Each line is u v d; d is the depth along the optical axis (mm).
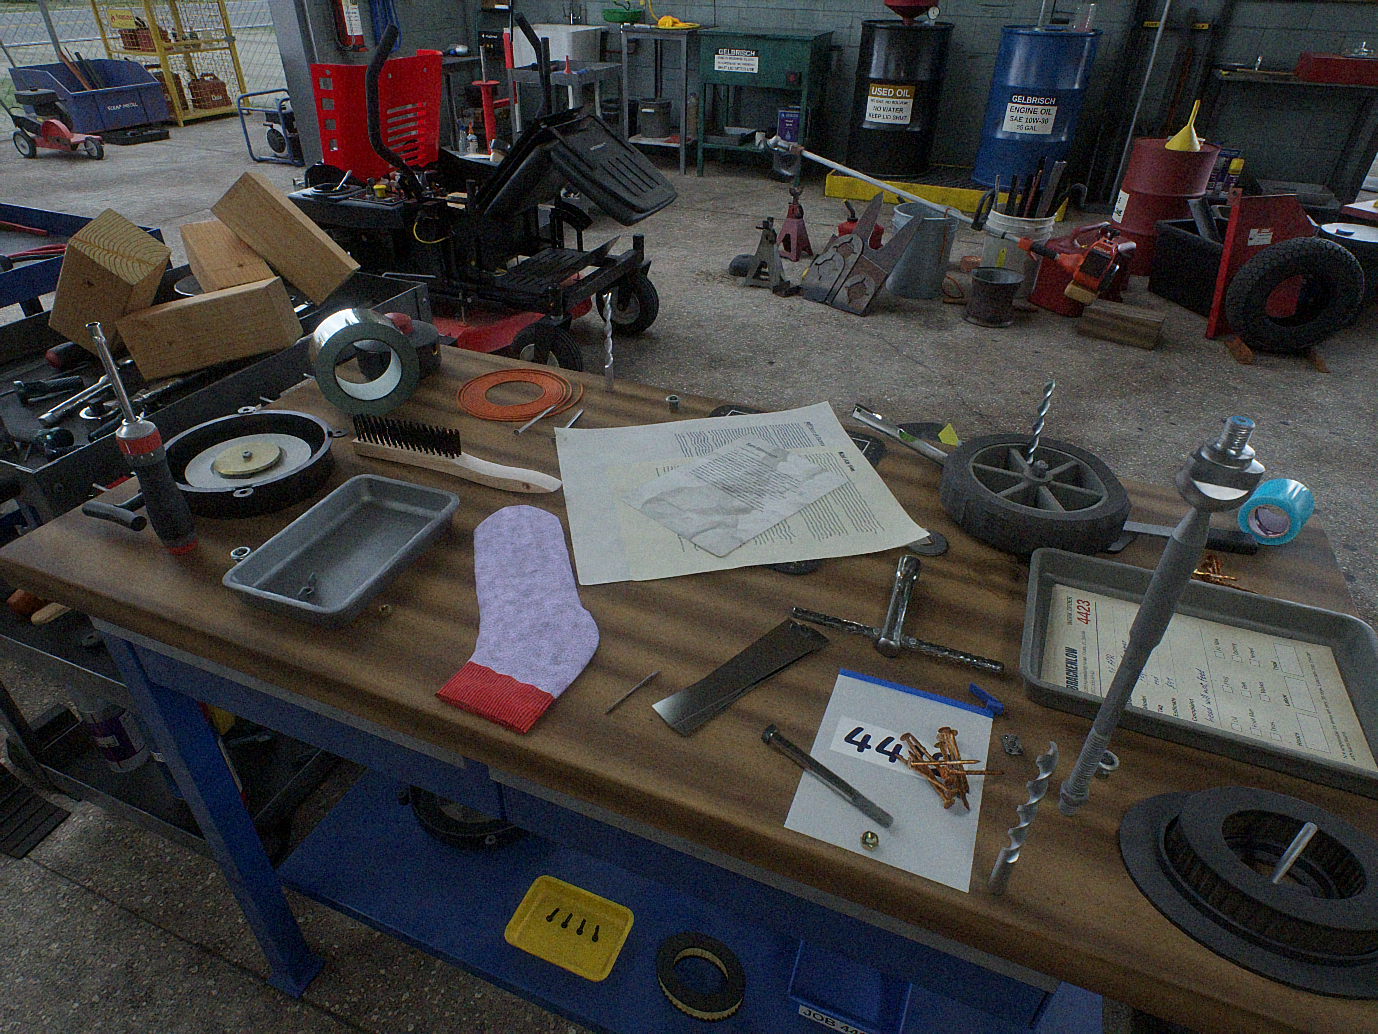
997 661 669
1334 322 3272
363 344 1078
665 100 6097
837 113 5926
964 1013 1076
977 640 708
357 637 699
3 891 1405
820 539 819
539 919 1167
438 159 3354
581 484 904
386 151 2540
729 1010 1060
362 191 2862
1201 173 3966
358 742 774
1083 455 870
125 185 5479
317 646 690
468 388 1092
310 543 797
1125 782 588
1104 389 3112
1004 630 719
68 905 1386
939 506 880
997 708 635
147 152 6348
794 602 746
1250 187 5173
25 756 1405
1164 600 452
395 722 659
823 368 3230
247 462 871
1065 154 5120
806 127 5796
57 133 5830
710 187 5687
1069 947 492
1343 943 475
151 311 1138
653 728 622
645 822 596
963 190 5193
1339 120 4901
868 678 664
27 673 1823
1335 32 4710
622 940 1123
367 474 858
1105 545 791
